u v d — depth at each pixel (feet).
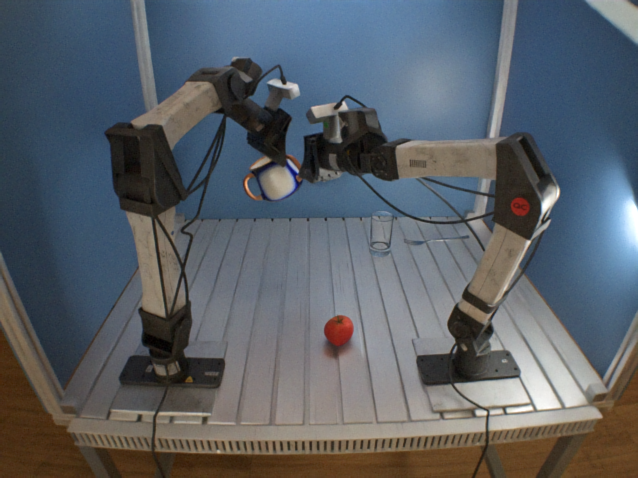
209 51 3.702
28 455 4.477
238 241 4.103
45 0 2.180
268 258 3.818
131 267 3.555
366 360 2.738
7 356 5.956
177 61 3.737
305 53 3.728
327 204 4.481
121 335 2.941
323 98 3.934
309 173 2.916
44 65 2.241
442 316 3.064
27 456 4.463
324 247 3.988
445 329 2.935
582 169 2.680
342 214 4.542
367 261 3.761
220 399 2.404
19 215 2.074
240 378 2.553
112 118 3.176
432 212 4.541
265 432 2.215
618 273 2.323
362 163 2.406
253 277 3.547
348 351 2.761
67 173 2.553
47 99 2.298
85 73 2.725
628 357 2.087
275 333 2.925
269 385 2.505
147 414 2.283
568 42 2.719
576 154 2.742
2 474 4.204
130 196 2.020
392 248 3.962
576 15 2.580
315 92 3.905
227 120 4.024
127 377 2.458
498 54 3.701
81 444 2.229
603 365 2.432
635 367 2.132
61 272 2.479
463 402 2.322
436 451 4.682
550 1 2.883
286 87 2.729
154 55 3.702
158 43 3.650
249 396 2.428
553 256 3.082
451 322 2.389
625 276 2.258
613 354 2.339
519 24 3.419
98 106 2.939
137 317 3.067
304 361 2.687
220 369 2.538
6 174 1.961
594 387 2.276
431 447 2.246
